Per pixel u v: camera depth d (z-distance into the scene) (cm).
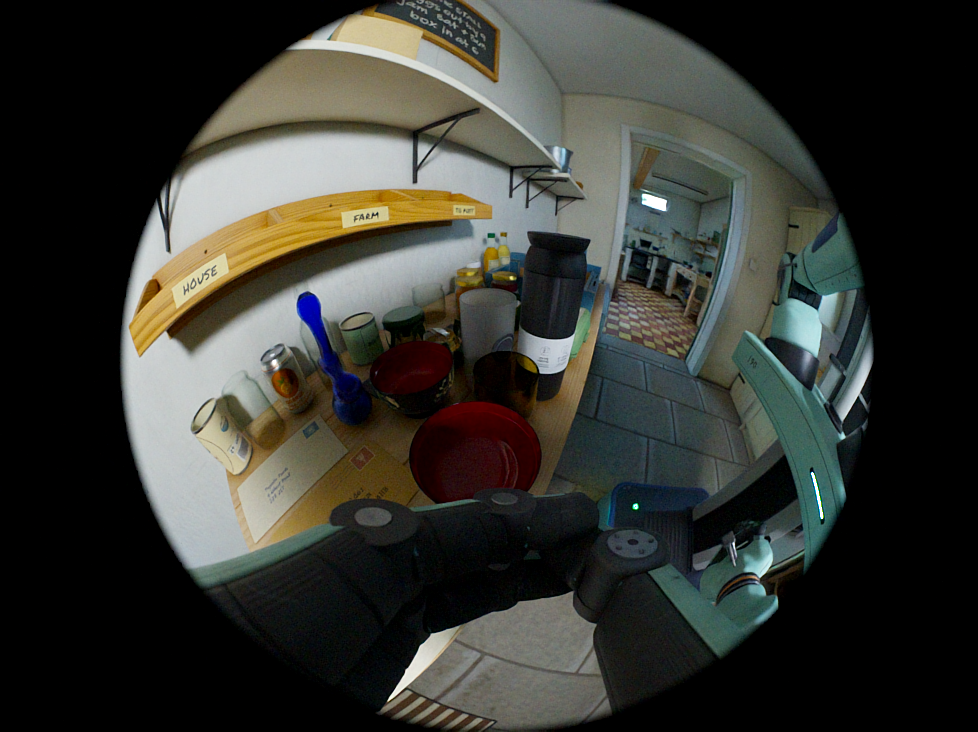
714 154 49.7
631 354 184.3
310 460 20.3
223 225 9.3
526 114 62.8
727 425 104.6
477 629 35.4
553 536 5.2
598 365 169.3
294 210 20.4
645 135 76.0
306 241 17.6
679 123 50.5
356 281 40.5
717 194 170.3
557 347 25.9
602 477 92.1
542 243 19.8
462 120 29.5
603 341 201.8
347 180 27.0
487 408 22.7
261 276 20.5
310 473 18.9
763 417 70.6
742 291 96.0
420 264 56.1
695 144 55.1
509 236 95.8
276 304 25.2
